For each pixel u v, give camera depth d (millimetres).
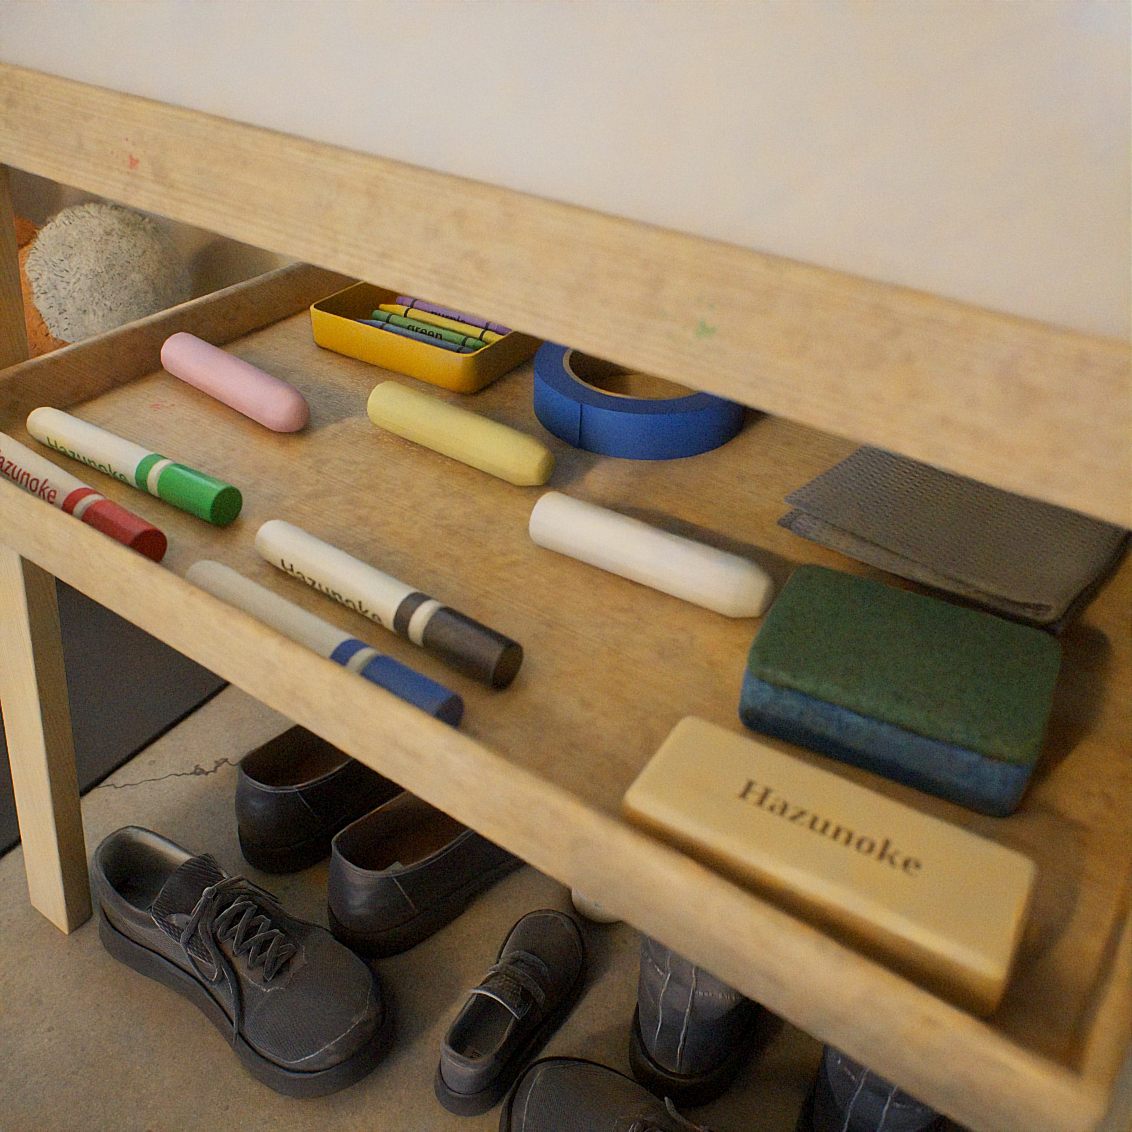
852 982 264
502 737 363
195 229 987
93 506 438
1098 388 244
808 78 268
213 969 628
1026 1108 249
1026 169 247
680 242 292
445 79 329
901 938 272
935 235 263
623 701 379
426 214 338
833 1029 277
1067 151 241
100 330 832
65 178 437
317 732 367
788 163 278
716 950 291
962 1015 254
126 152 410
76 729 843
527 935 678
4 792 788
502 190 323
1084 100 236
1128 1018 255
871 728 343
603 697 380
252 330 626
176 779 812
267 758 756
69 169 434
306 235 371
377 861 720
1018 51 240
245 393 523
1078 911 312
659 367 308
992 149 250
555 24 302
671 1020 577
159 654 918
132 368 568
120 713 859
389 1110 613
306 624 381
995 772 329
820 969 269
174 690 883
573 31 300
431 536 459
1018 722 330
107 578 408
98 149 419
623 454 517
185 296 874
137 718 855
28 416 528
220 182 386
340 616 413
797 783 310
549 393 526
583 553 435
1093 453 249
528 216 316
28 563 572
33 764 641
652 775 310
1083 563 433
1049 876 322
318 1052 602
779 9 266
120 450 477
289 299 641
